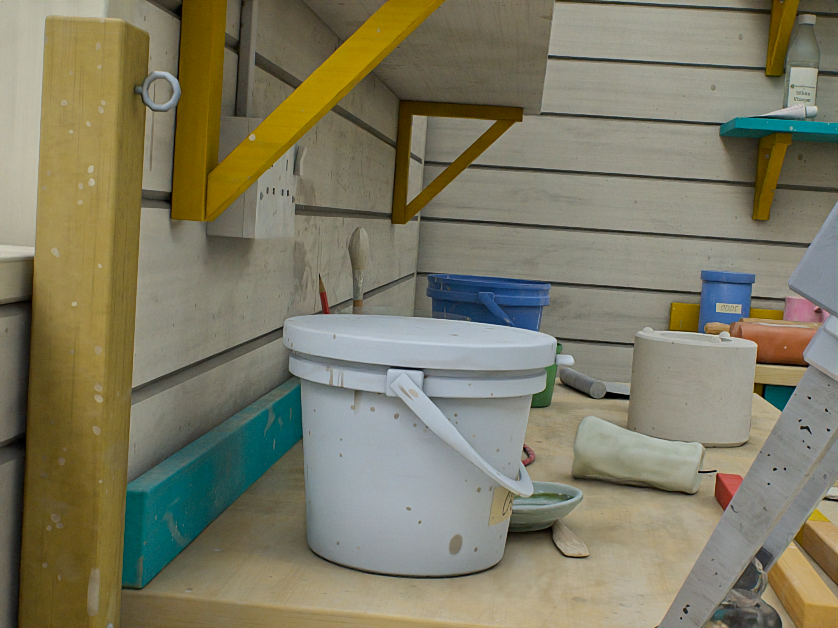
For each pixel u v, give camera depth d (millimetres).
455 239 2633
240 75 932
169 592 717
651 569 838
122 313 574
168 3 759
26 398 577
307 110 776
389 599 732
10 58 648
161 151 758
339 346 753
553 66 2588
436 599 739
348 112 1511
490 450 779
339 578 767
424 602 731
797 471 358
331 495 788
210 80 776
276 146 780
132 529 714
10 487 566
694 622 381
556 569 822
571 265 2615
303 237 1266
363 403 763
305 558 806
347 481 777
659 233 2594
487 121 2609
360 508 775
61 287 558
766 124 2362
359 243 1173
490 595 754
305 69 1207
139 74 572
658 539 922
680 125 2573
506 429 786
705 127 2568
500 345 754
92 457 562
